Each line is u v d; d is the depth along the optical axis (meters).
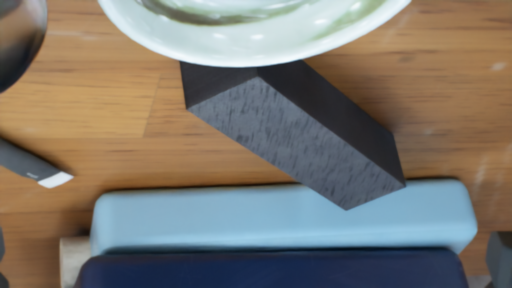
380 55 0.355
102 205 0.409
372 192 0.398
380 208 0.433
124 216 0.406
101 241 0.403
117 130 0.375
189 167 0.410
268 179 0.430
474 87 0.385
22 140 0.371
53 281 0.496
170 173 0.412
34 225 0.436
